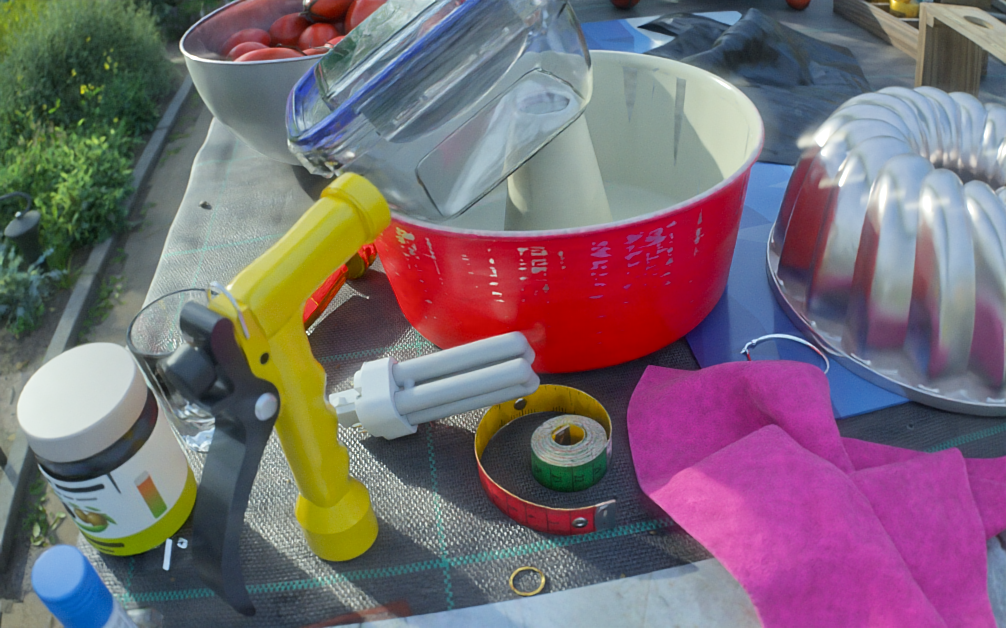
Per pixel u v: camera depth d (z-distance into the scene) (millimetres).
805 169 453
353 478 343
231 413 269
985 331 350
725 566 293
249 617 319
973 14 605
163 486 339
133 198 2396
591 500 358
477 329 411
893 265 370
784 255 451
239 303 264
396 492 372
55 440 295
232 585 287
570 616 309
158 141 2739
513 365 369
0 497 1362
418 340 462
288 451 310
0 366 1780
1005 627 262
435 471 381
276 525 360
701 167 511
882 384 388
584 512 334
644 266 378
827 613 282
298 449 305
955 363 363
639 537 338
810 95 650
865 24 861
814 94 653
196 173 677
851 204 392
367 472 384
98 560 343
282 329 276
